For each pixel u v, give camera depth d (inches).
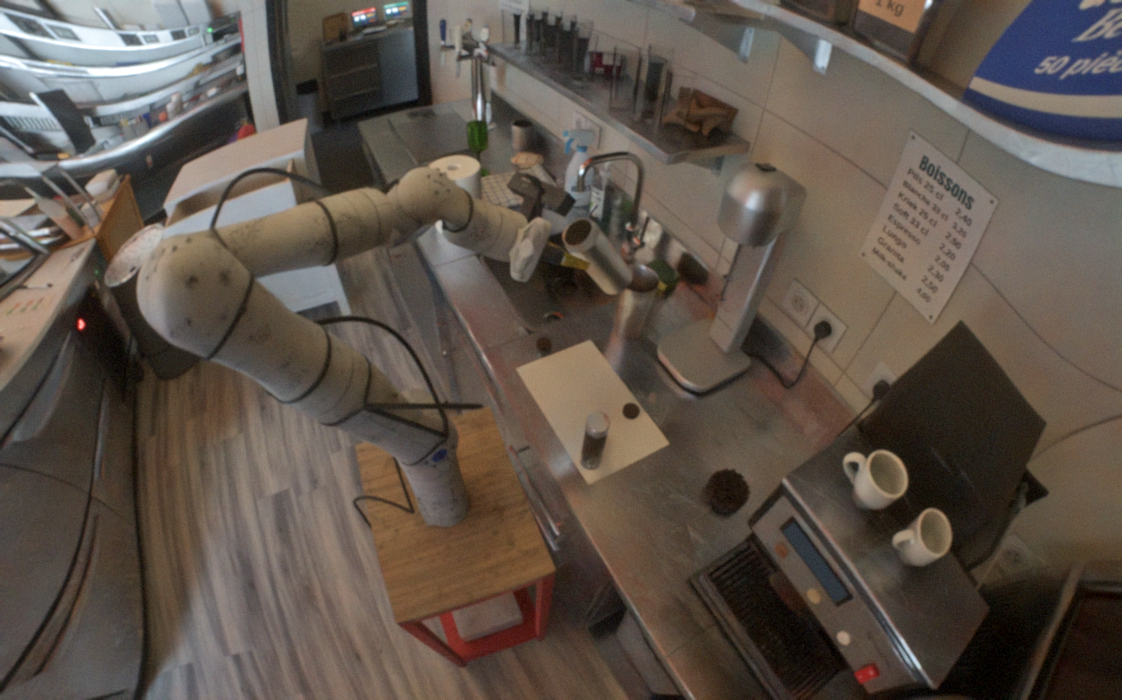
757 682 27.43
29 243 55.32
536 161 70.29
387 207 19.76
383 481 37.16
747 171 30.63
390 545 33.78
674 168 49.85
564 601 58.03
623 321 45.74
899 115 25.21
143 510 63.33
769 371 45.84
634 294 42.47
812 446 40.32
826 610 19.74
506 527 35.37
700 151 37.13
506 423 50.26
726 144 38.31
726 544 34.46
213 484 70.07
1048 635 16.85
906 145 25.70
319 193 85.81
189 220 58.63
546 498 45.77
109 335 66.87
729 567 30.87
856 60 26.08
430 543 34.16
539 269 61.67
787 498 20.68
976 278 24.29
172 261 11.01
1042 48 12.99
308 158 76.71
